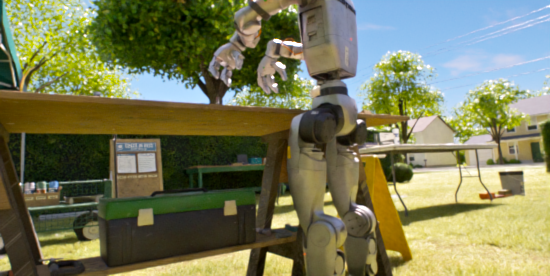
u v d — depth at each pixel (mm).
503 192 4678
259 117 1233
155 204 1105
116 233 1035
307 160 951
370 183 1805
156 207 1105
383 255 1461
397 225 1854
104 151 6276
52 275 934
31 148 5678
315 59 1051
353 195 1166
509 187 4881
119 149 4323
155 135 6749
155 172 4408
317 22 1036
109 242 1024
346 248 1130
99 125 1212
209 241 1185
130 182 4234
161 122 1222
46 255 2527
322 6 1024
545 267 1608
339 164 1150
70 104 871
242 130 1565
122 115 1053
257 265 1519
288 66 8919
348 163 1140
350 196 1150
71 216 5136
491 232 2343
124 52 6931
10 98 783
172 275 1857
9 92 783
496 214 3065
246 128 1505
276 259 1919
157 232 1097
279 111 1168
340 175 1150
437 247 2152
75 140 6038
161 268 2019
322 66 1046
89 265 1061
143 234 1075
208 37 6554
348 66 1069
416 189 6592
